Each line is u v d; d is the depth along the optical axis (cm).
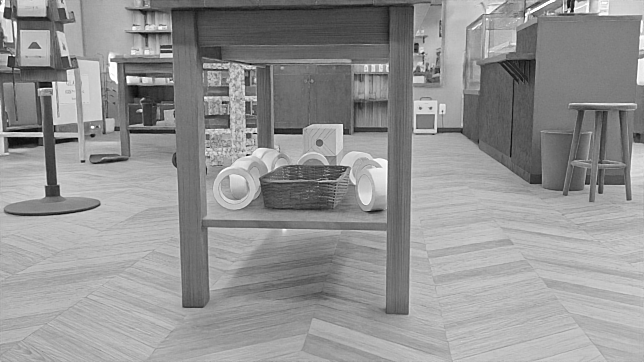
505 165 428.2
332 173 191.4
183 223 151.6
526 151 362.3
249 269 187.2
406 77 141.1
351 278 178.0
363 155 200.8
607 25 335.3
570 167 309.6
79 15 781.8
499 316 148.2
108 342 133.9
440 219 257.5
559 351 128.6
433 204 290.7
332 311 151.7
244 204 163.4
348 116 719.3
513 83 400.9
